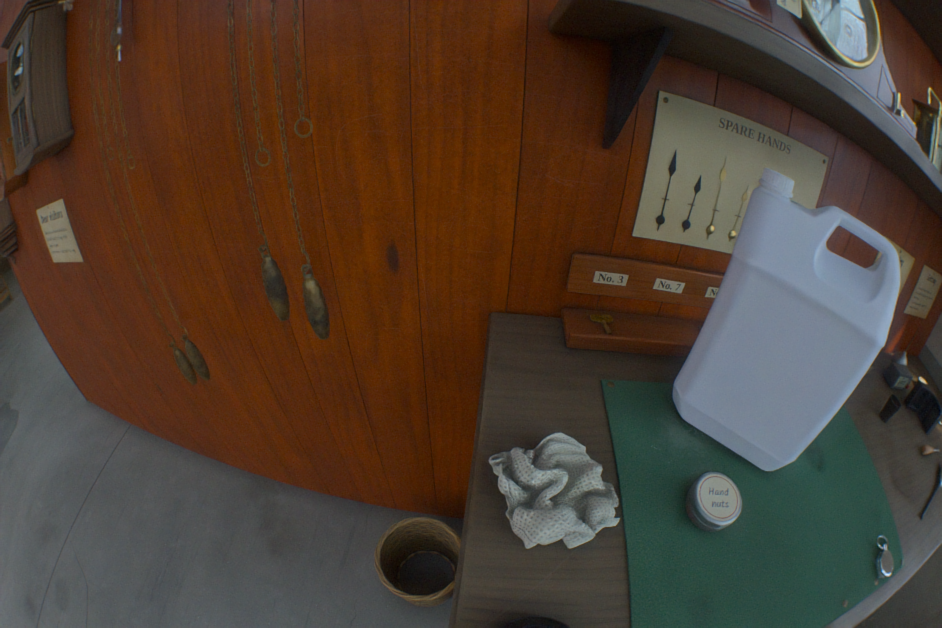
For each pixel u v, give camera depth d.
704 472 0.309
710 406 0.322
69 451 1.002
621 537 0.269
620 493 0.304
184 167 0.449
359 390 0.721
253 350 0.697
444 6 0.302
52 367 1.429
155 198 0.487
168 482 1.050
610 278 0.479
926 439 0.230
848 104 0.130
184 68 0.342
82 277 0.652
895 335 0.426
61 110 0.320
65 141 0.372
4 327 1.739
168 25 0.288
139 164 0.443
